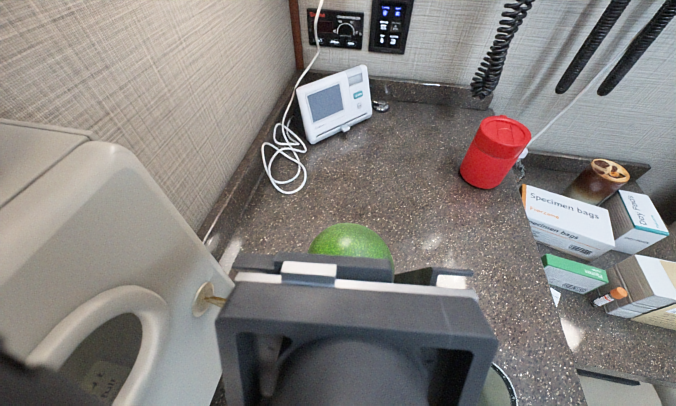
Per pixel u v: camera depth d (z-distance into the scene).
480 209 0.507
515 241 0.464
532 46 0.607
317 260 0.119
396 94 0.732
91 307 0.125
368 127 0.666
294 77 0.707
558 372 0.342
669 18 0.437
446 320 0.098
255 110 0.532
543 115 0.721
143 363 0.166
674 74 0.597
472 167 0.515
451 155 0.603
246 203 0.506
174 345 0.197
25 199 0.110
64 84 0.210
